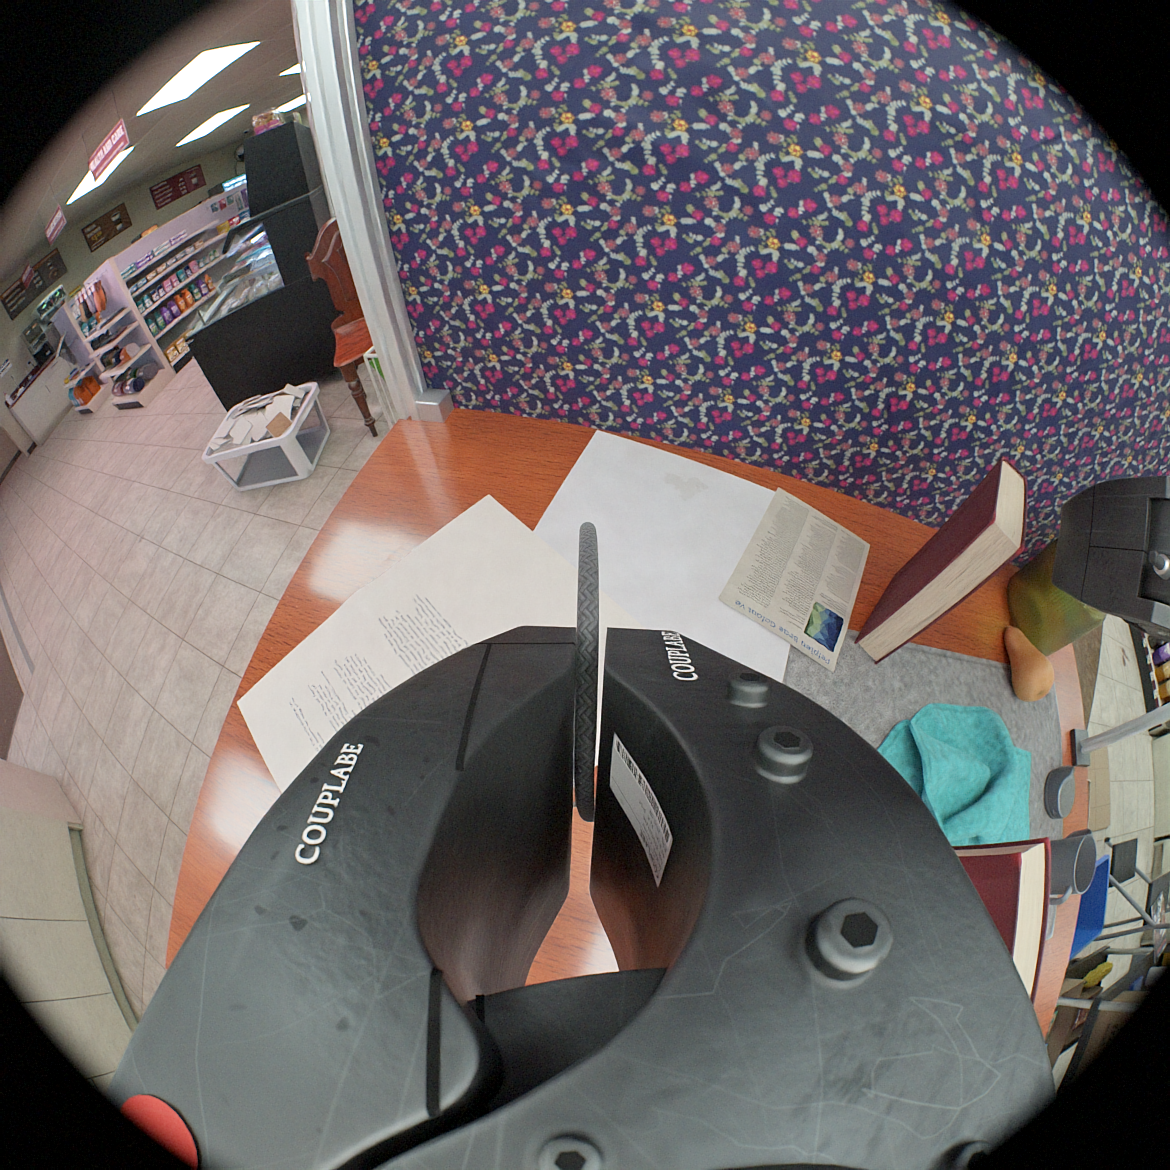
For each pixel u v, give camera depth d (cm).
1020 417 29.3
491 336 46.0
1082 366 19.2
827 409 41.8
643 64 15.6
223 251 100.7
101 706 101.3
